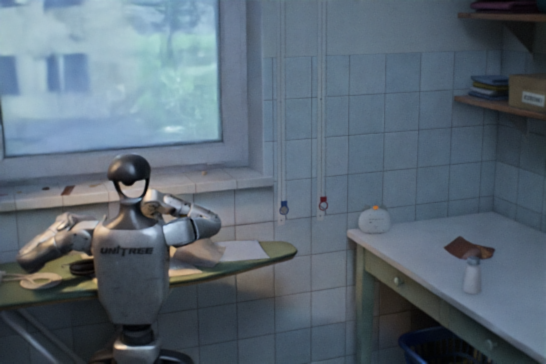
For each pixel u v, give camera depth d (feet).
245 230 9.276
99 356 7.315
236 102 9.411
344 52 9.247
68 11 8.568
